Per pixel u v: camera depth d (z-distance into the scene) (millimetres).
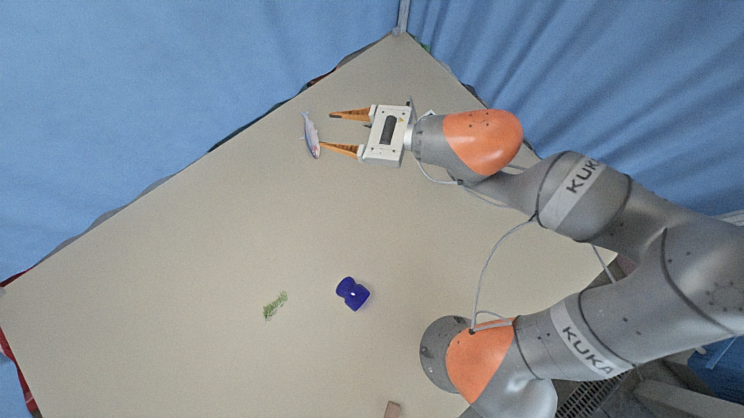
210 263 1082
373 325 1032
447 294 1064
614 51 800
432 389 981
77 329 1015
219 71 968
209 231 1114
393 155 631
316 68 1260
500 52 1076
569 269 1094
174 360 993
